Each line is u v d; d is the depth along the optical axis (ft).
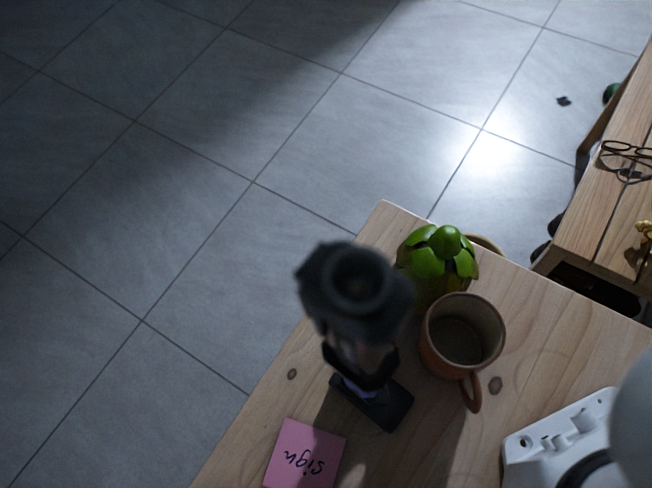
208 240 4.864
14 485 3.966
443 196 4.844
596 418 1.444
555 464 1.297
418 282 1.592
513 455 1.549
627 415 0.609
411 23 6.032
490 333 1.592
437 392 1.693
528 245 4.516
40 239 5.062
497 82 5.461
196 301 4.571
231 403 4.109
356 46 5.933
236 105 5.668
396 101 5.468
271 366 1.791
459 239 1.556
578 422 1.445
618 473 1.024
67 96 6.009
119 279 4.756
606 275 2.973
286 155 5.261
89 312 4.622
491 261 1.898
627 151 3.174
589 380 1.663
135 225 5.030
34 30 6.668
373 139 5.251
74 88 6.063
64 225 5.115
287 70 5.853
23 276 4.874
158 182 5.258
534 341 1.741
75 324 4.578
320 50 5.959
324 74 5.765
